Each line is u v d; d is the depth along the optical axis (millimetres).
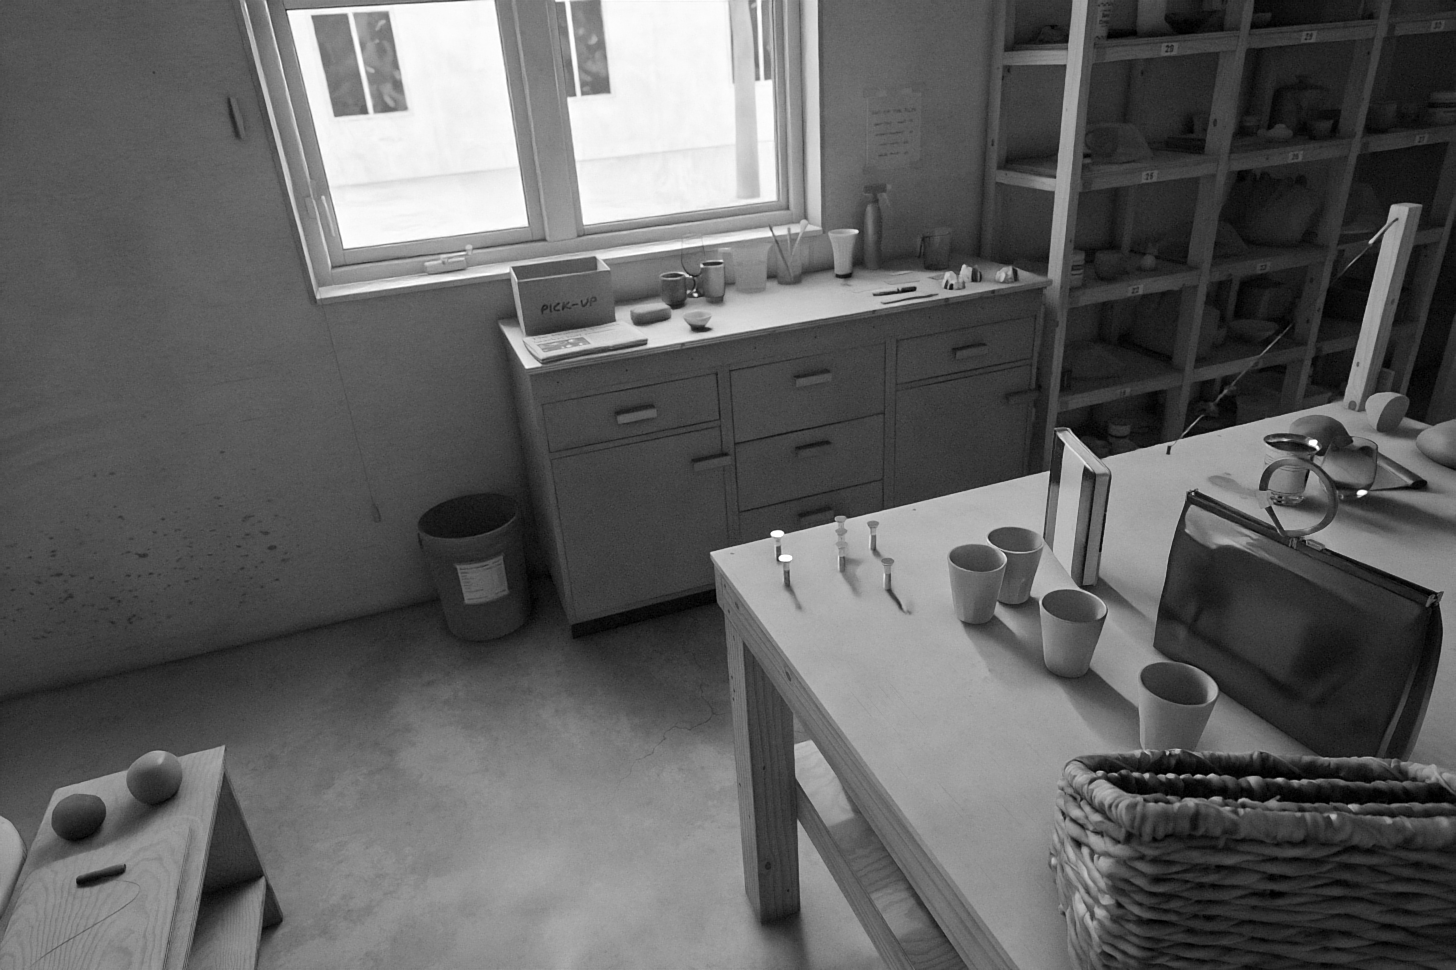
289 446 2696
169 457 2594
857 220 3044
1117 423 3497
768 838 1748
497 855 2045
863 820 1613
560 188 2793
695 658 2656
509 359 2763
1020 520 1636
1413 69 3617
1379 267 1859
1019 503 1694
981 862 972
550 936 1848
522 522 2819
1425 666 982
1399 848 670
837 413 2713
